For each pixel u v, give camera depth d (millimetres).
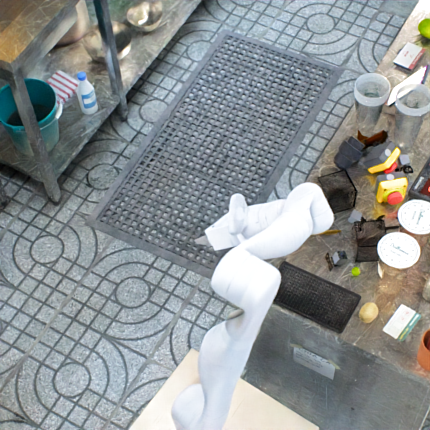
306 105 3734
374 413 2379
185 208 3473
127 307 3238
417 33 2669
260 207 1863
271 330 2314
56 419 3010
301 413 2664
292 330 2247
